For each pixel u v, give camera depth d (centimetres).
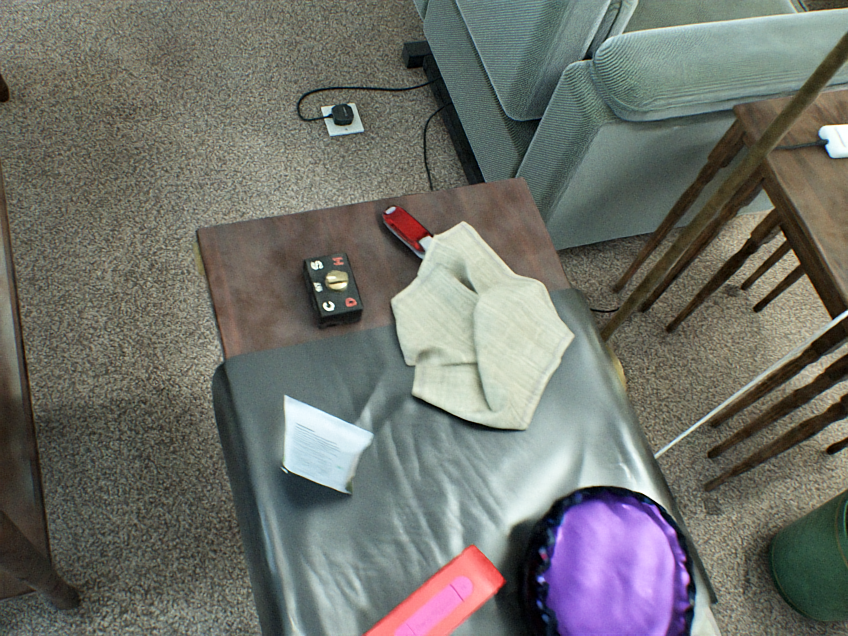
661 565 77.2
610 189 161.0
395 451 85.3
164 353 164.2
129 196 179.1
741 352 189.3
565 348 94.1
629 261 195.5
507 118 169.0
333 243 95.6
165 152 185.9
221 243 92.9
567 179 152.9
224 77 198.8
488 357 90.5
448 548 81.7
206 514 151.5
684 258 169.3
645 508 79.6
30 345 160.0
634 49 137.4
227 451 88.1
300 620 75.8
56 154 180.6
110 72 193.3
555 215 163.5
